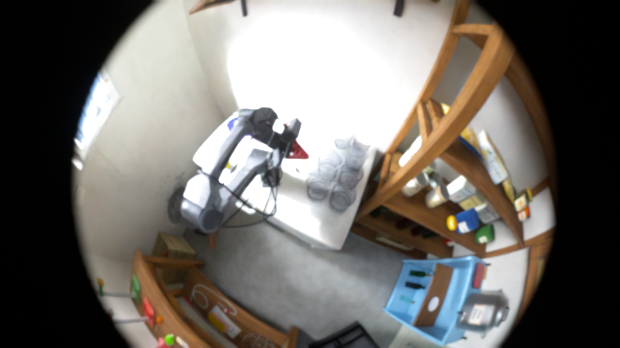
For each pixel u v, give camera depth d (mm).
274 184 540
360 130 708
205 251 1122
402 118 517
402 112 493
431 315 491
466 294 291
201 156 614
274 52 475
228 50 488
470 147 203
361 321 899
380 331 819
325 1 196
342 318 925
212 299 751
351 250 1225
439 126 204
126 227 379
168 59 316
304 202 528
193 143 1003
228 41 425
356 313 944
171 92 530
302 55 459
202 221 203
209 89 867
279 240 1247
